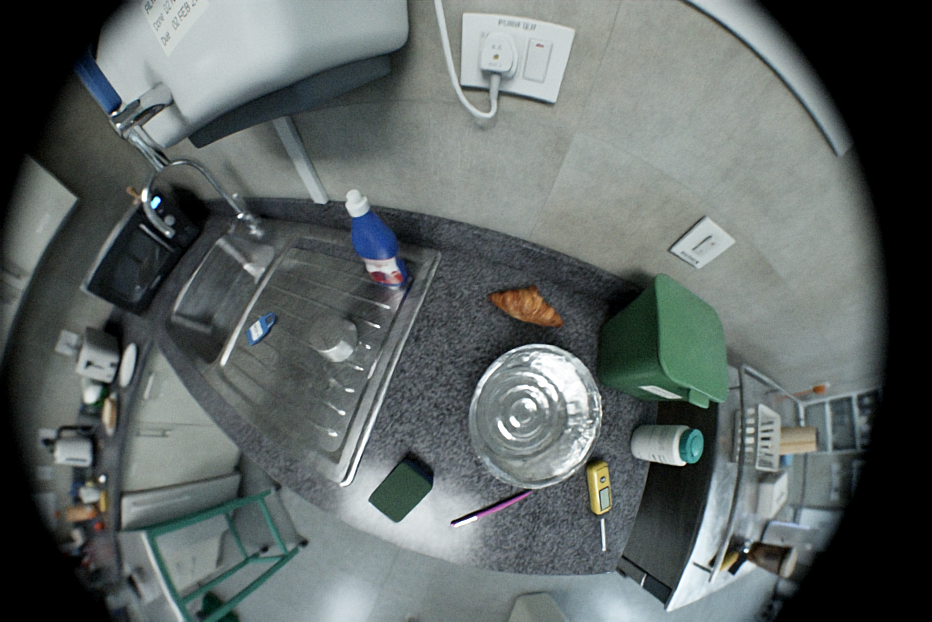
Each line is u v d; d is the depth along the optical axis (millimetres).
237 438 309
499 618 588
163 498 350
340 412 346
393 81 188
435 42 133
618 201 238
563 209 298
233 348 391
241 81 61
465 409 347
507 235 395
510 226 378
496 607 634
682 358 190
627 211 243
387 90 202
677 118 101
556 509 269
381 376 368
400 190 380
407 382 366
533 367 368
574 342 388
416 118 237
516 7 79
